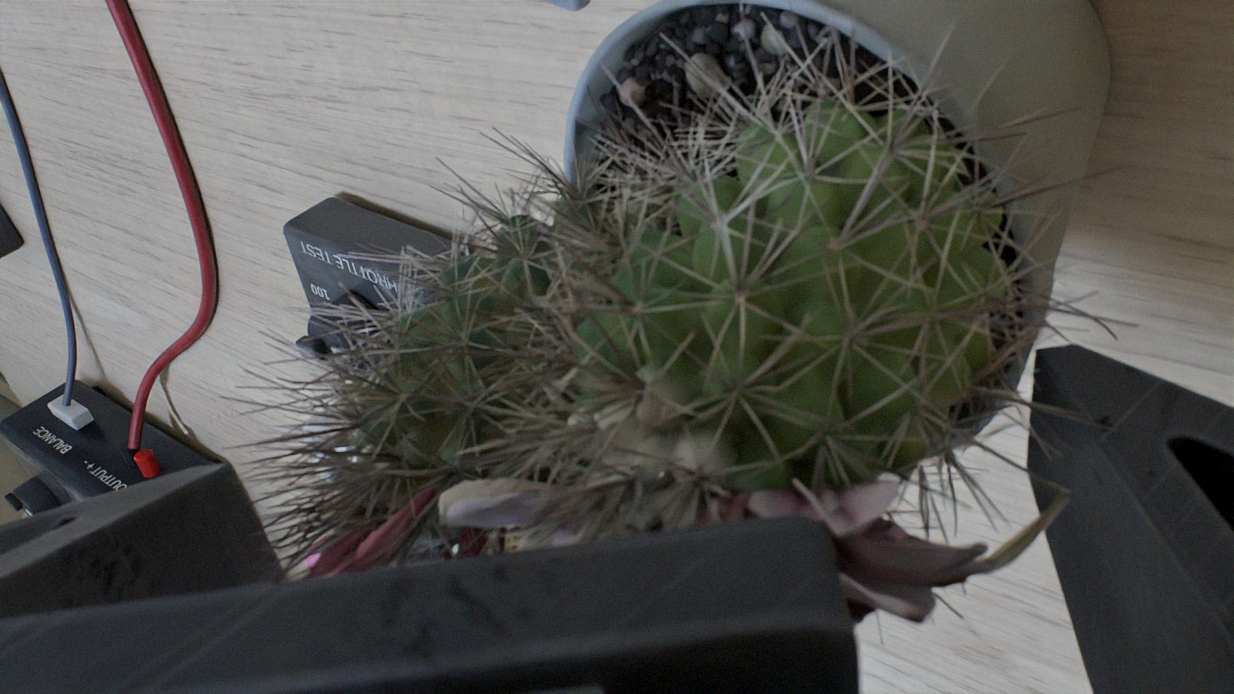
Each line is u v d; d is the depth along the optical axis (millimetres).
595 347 83
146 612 54
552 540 91
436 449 110
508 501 85
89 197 429
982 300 87
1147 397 94
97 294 494
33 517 94
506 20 218
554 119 226
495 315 96
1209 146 145
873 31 102
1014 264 89
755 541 51
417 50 242
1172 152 148
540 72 220
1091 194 159
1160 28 141
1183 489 83
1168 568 79
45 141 425
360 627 50
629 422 79
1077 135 125
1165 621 81
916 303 82
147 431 534
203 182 353
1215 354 161
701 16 116
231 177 338
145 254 425
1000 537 212
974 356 95
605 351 83
